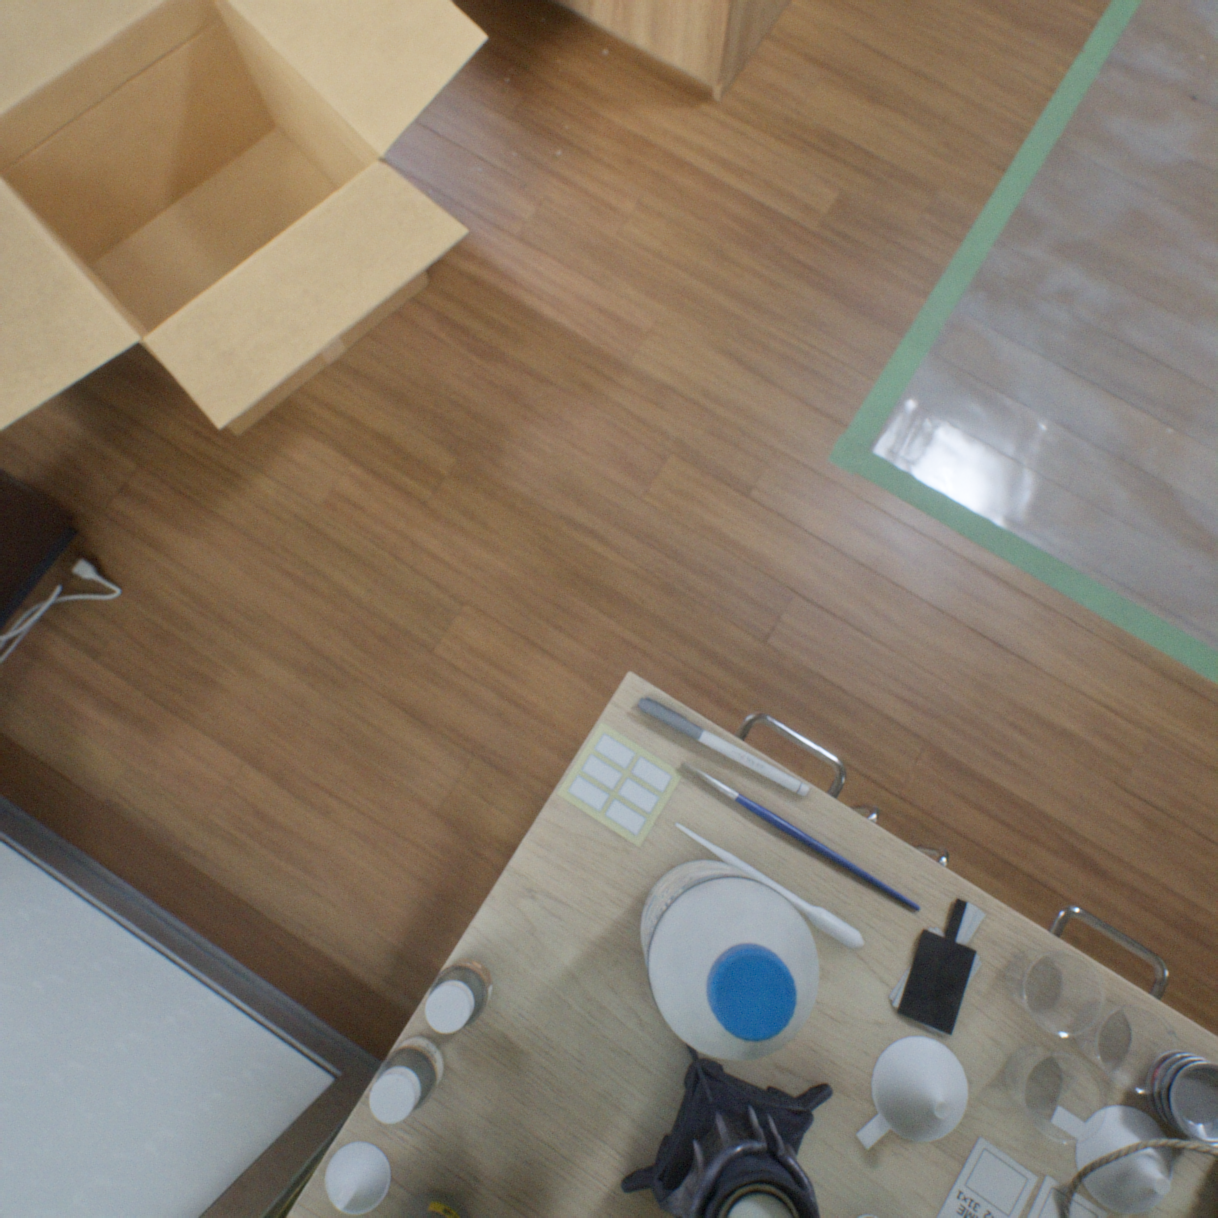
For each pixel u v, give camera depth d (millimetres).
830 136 1686
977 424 1566
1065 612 1496
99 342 1221
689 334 1597
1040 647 1482
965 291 1620
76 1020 1016
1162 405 1577
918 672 1472
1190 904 1398
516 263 1623
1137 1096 622
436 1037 626
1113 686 1470
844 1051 626
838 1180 609
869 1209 606
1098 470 1550
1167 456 1556
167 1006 1165
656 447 1550
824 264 1629
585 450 1548
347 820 1412
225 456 1539
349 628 1477
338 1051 1317
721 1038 451
